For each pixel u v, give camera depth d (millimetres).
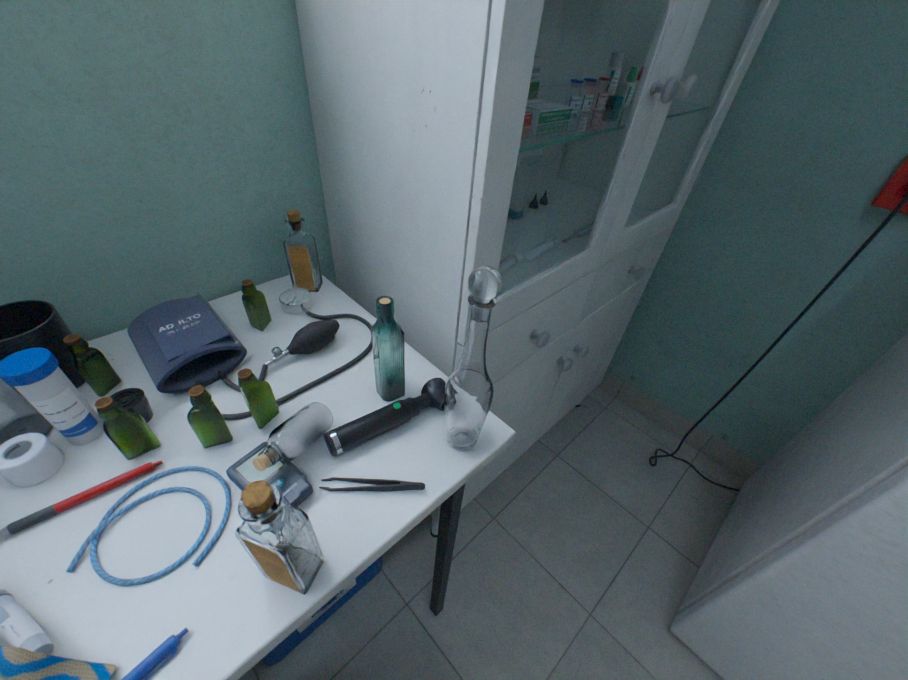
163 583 347
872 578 570
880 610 580
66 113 450
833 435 837
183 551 368
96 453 437
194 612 333
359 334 620
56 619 323
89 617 325
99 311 572
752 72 902
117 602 334
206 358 548
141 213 546
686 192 958
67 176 477
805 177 911
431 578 1043
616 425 1476
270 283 711
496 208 473
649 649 956
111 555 361
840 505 618
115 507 390
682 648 962
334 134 605
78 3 416
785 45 847
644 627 990
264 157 617
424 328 653
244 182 616
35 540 366
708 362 1253
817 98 846
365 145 559
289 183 665
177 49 486
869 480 580
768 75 885
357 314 659
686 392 1350
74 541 368
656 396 1443
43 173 462
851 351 983
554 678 902
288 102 600
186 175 559
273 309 654
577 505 1225
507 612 995
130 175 517
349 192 645
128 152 504
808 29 814
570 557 1106
